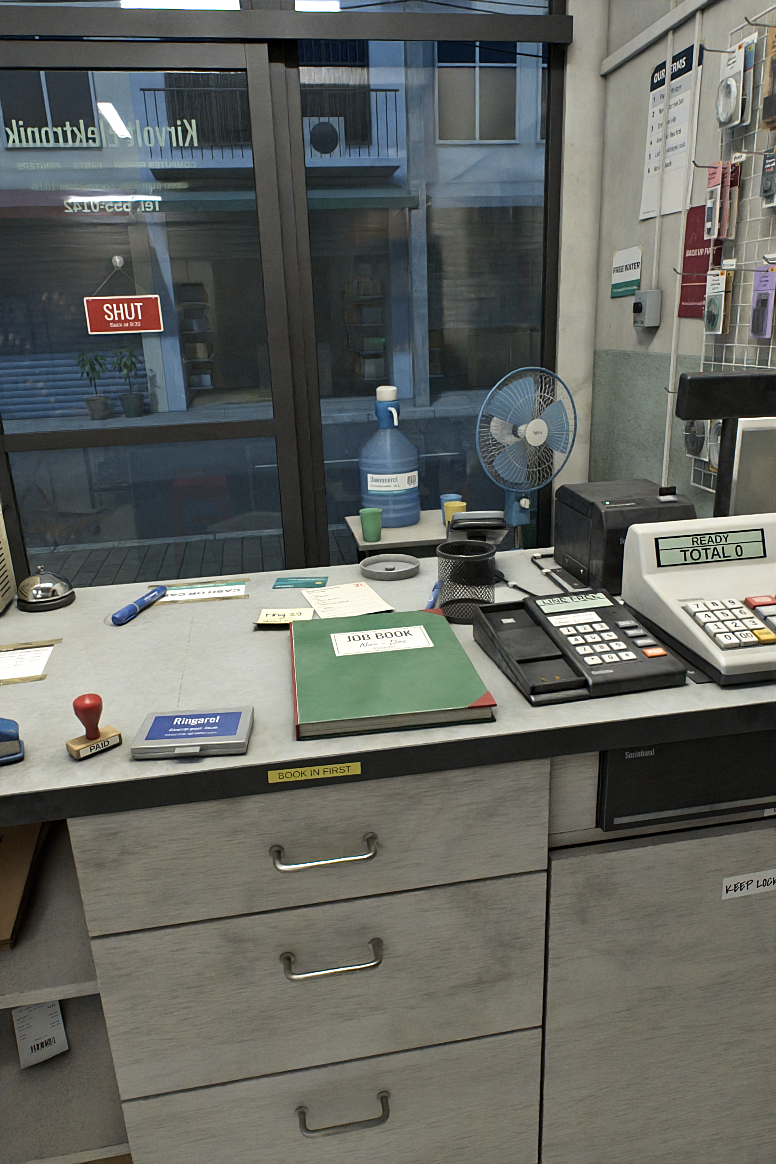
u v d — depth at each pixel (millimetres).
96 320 2597
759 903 934
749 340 2058
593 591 1037
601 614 983
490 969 896
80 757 774
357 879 828
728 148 2074
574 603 1007
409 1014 896
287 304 2757
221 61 2438
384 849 822
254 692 907
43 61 2362
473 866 848
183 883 794
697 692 865
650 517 1141
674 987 953
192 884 796
